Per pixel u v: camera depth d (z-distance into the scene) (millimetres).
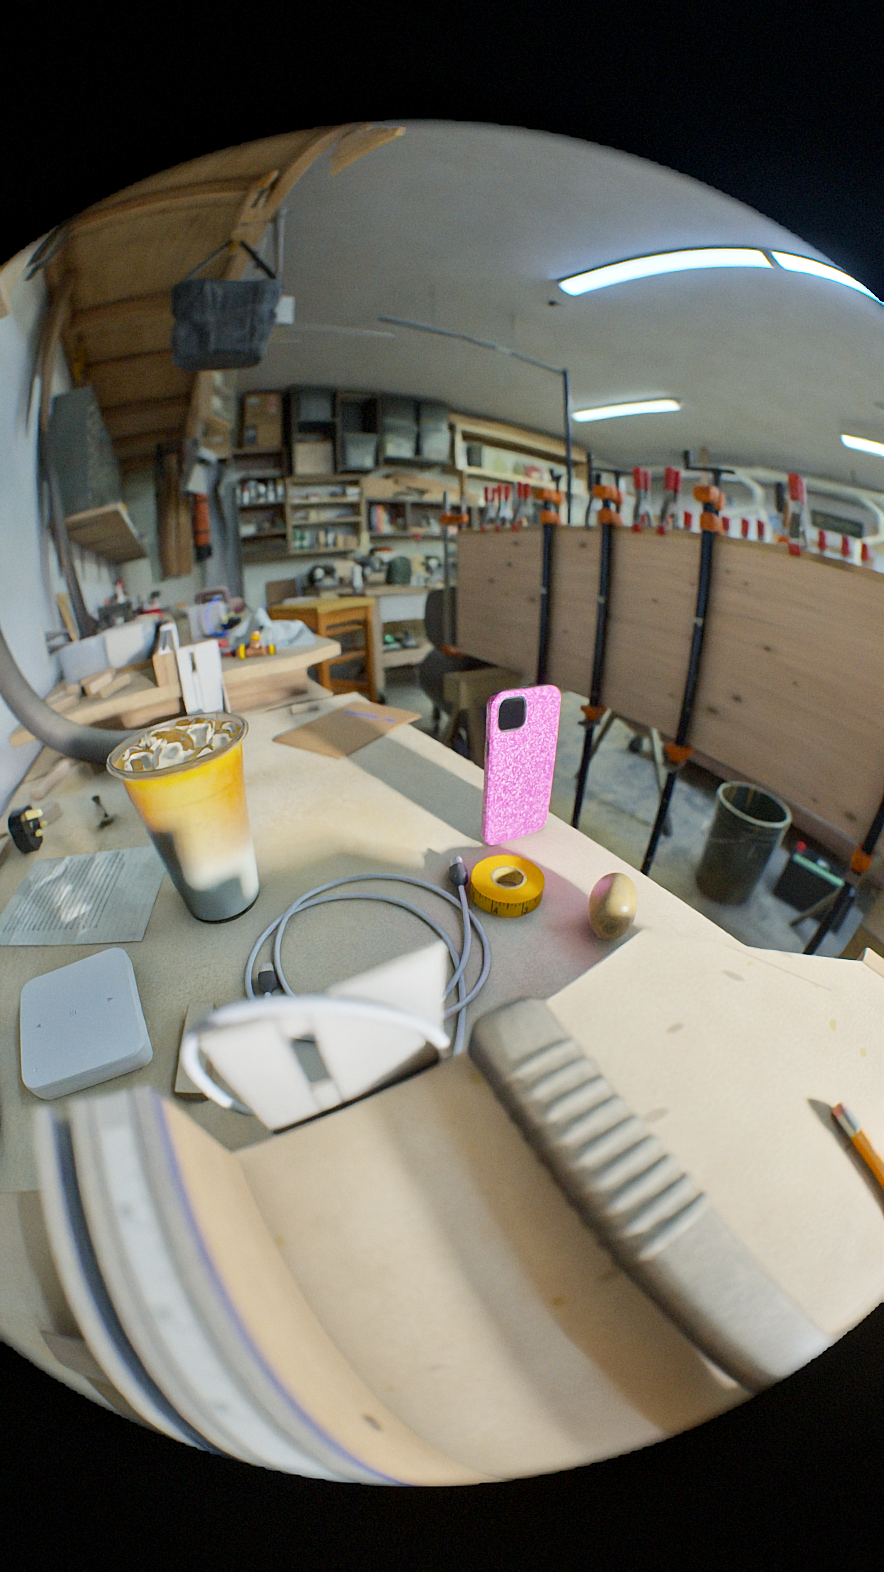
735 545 610
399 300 1373
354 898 371
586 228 535
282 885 385
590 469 805
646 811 1955
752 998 161
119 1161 60
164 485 2033
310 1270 82
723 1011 159
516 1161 118
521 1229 95
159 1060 226
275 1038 108
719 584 677
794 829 1757
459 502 3910
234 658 858
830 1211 58
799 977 164
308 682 982
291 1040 249
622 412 2732
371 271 1054
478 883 361
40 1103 172
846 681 495
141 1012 247
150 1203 53
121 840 445
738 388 1621
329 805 505
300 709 790
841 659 493
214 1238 57
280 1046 111
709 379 1675
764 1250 59
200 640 1182
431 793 524
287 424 2800
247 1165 114
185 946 317
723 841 1295
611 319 1321
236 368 577
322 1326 62
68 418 712
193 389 1367
